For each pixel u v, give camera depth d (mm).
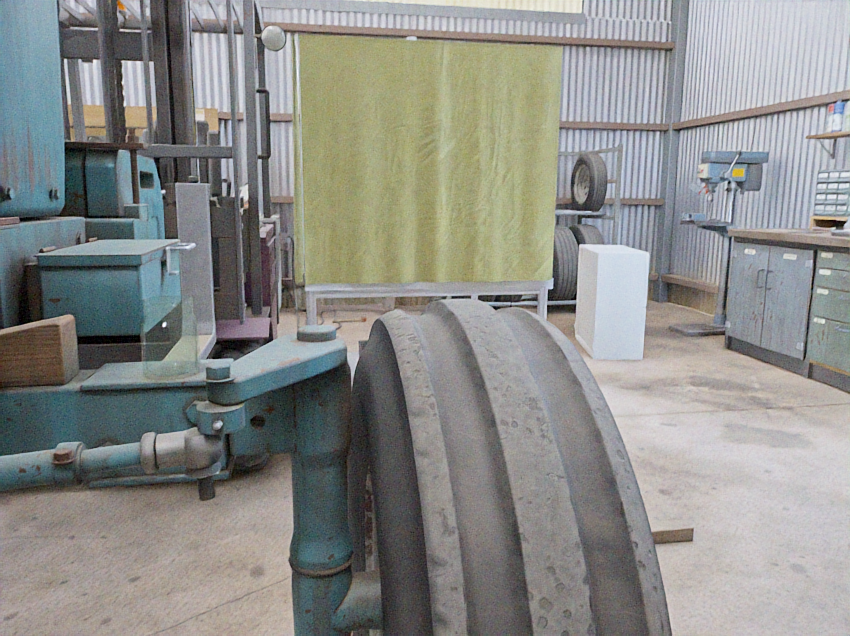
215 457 798
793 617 1868
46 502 2532
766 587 2011
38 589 1977
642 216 7355
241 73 6374
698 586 2014
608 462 789
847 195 4542
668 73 7089
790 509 2515
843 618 1865
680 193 7111
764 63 5796
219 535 2296
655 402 3811
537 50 2666
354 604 1075
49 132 1185
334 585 1058
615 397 3900
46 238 1157
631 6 6917
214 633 1784
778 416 3581
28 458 761
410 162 2660
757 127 5898
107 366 1017
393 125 2622
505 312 1145
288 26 6280
